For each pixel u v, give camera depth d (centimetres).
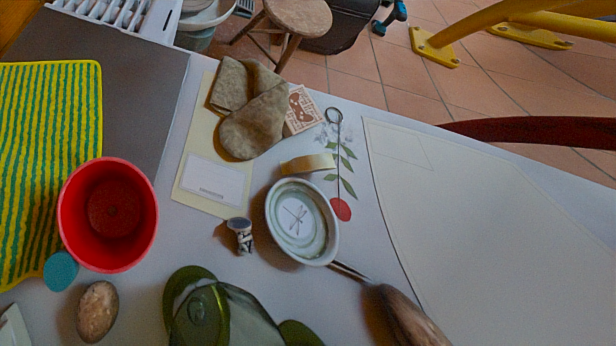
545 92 107.7
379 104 104.5
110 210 28.2
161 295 23.0
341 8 100.0
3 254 22.4
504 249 25.8
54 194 28.4
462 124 56.9
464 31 108.0
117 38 45.2
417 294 23.1
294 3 93.8
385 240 25.5
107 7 72.1
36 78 39.5
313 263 22.6
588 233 27.5
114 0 71.4
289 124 33.4
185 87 40.9
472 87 108.3
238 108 37.1
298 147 33.6
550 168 31.1
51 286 17.5
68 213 23.5
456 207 27.6
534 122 48.5
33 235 24.8
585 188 30.2
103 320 20.0
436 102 103.4
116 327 21.3
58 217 21.6
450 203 27.8
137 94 38.1
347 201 28.2
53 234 26.6
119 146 32.9
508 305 23.5
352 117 36.0
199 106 38.6
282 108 33.7
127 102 37.3
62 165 31.8
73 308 22.2
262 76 38.3
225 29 138.0
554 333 23.1
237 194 29.8
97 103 36.9
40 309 22.1
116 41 44.8
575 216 28.3
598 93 109.0
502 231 26.6
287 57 98.6
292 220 26.6
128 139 33.6
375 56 123.0
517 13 94.8
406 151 31.7
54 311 22.0
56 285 17.6
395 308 21.0
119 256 21.1
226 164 32.6
